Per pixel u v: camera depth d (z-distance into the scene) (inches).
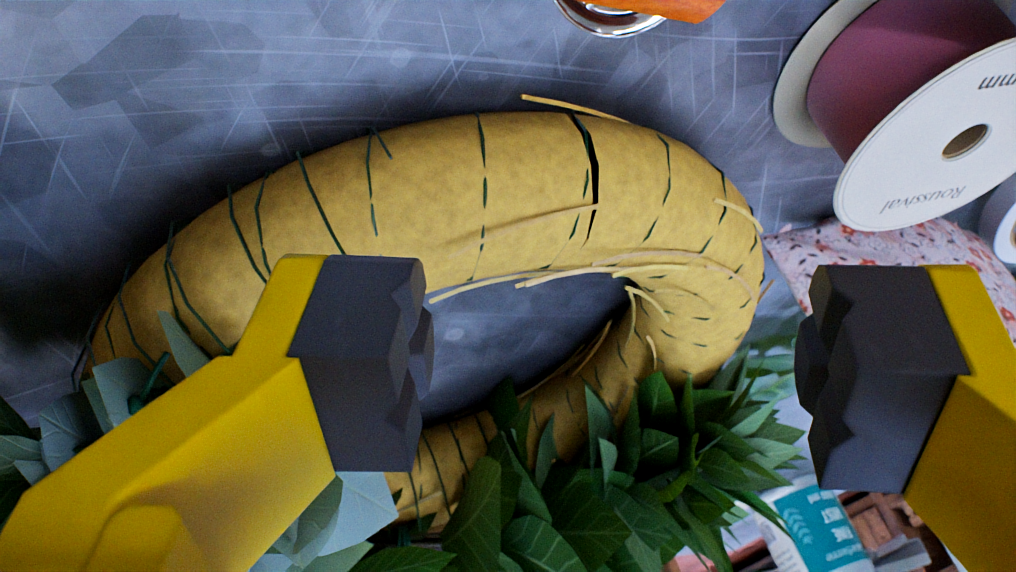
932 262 13.92
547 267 9.53
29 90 7.65
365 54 8.57
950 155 10.80
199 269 8.64
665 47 9.89
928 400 2.92
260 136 9.03
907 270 3.23
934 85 9.21
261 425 2.95
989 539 2.90
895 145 10.00
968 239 15.39
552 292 13.80
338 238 8.43
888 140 9.86
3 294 9.73
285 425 3.06
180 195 9.37
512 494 13.98
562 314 14.54
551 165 8.87
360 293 3.25
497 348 14.82
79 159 8.50
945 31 9.74
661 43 9.82
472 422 16.02
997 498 2.80
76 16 7.21
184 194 9.37
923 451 3.08
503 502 14.14
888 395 2.92
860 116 10.36
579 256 9.55
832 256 13.56
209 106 8.49
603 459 13.57
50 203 8.85
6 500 8.14
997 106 10.01
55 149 8.30
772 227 14.36
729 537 35.64
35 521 2.45
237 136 8.93
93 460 2.63
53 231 9.19
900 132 9.80
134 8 7.34
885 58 10.05
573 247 9.35
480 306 13.43
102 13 7.27
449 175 8.54
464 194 8.57
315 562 11.22
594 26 7.91
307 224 8.40
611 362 14.62
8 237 9.04
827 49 10.78
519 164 8.75
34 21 7.11
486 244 8.81
